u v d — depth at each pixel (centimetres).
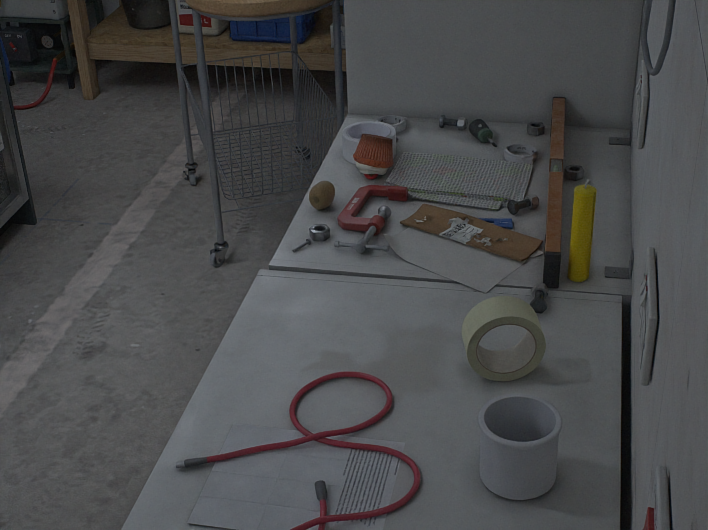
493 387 147.7
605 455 135.3
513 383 148.2
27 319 322.9
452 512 128.1
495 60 213.7
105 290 335.1
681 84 109.6
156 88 471.3
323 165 205.9
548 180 193.3
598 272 171.1
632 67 208.9
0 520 252.6
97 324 319.5
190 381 294.9
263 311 165.8
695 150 91.0
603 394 145.4
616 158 204.6
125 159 412.7
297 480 133.6
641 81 165.6
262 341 159.2
